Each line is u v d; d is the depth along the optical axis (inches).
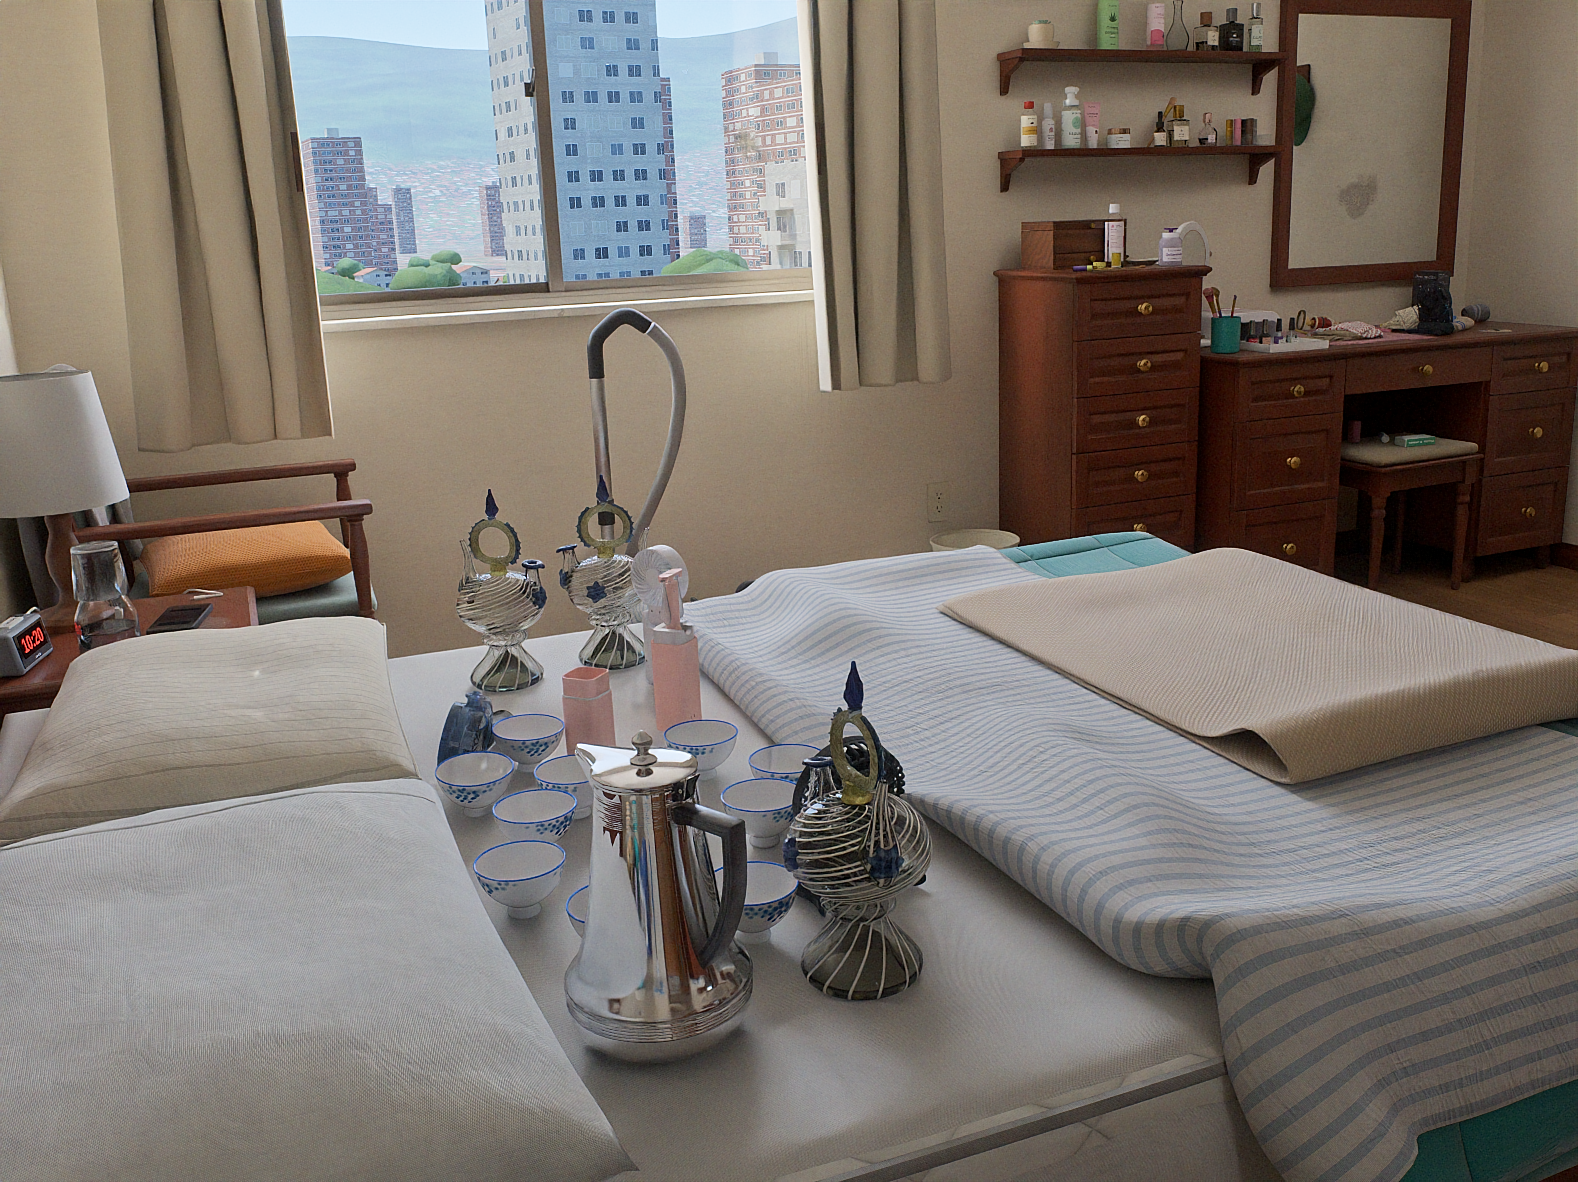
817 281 139.37
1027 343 152.23
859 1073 41.38
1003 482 160.99
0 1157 31.67
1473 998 42.90
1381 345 153.49
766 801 58.27
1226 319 149.25
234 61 114.73
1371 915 44.32
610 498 131.61
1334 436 154.10
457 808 61.75
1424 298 162.46
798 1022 44.32
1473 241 180.44
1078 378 144.51
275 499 132.42
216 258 118.04
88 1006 36.96
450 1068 35.20
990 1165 38.90
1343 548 183.79
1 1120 32.72
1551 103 166.98
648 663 76.65
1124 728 65.08
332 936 41.01
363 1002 37.23
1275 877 49.63
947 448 158.57
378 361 133.20
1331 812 55.34
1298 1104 39.94
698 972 41.51
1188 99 160.39
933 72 140.24
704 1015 41.25
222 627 90.64
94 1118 32.81
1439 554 182.52
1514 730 62.18
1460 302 182.78
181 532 103.02
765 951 48.72
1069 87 151.02
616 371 142.18
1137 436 148.90
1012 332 154.81
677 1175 37.04
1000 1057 41.67
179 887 44.63
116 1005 36.93
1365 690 65.86
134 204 115.90
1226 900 46.19
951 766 61.96
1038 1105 39.97
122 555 122.55
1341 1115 39.57
